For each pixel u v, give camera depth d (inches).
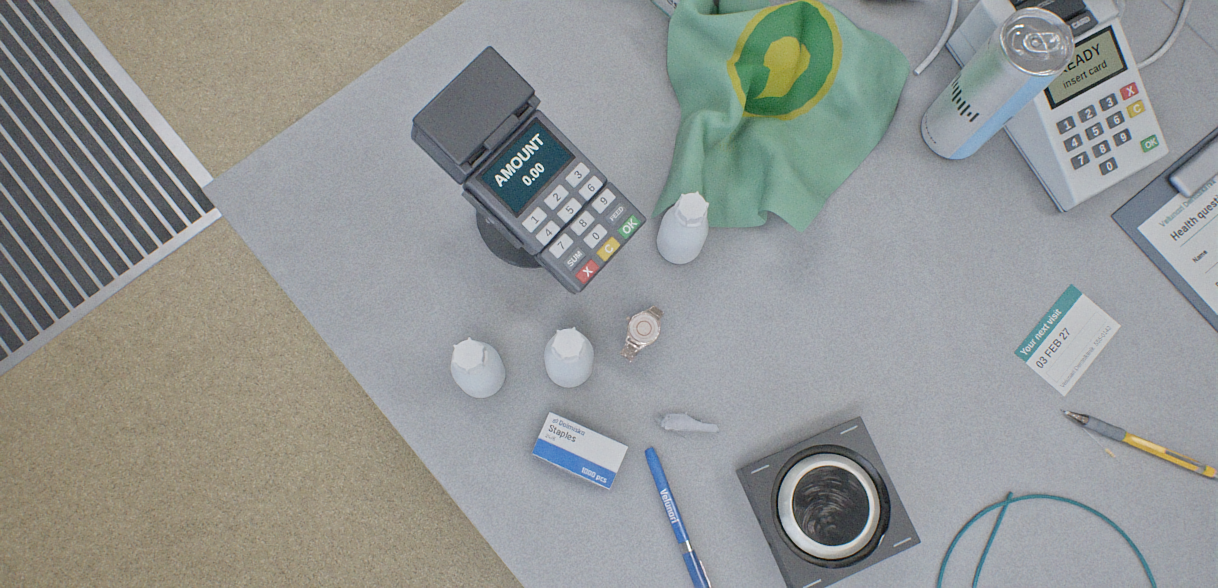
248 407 56.06
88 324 56.80
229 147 60.09
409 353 28.07
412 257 28.81
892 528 26.38
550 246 25.45
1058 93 28.82
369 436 56.00
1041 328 29.28
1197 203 30.51
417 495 55.30
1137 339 29.39
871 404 28.42
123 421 55.48
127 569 53.45
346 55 62.12
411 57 30.49
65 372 56.02
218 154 59.93
